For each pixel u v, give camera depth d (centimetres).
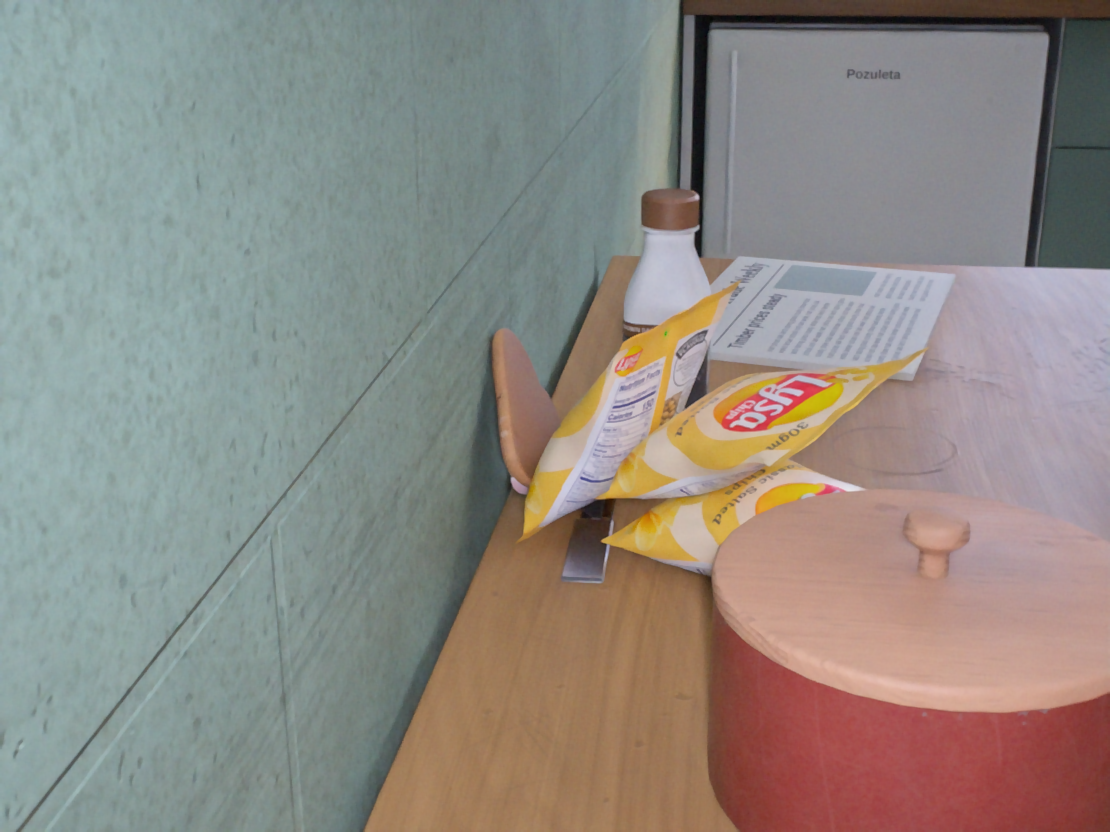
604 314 123.6
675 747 63.1
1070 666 50.8
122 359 37.1
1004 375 108.3
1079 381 106.9
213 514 43.9
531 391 88.3
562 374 109.2
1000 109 241.3
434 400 73.0
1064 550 59.3
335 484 56.5
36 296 32.6
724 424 73.7
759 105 246.7
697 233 291.0
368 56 58.3
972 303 125.9
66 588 34.7
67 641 34.8
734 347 112.9
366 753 62.9
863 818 52.4
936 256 251.2
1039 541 60.1
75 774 35.6
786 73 244.2
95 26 34.8
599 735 64.0
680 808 59.0
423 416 70.7
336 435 56.3
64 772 35.0
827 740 52.2
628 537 78.6
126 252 37.1
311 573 53.9
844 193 249.7
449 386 76.4
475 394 83.4
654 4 192.6
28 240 32.1
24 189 31.9
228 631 45.6
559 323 116.5
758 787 55.4
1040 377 107.8
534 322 103.7
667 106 224.7
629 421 78.1
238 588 46.3
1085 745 51.3
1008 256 249.4
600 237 142.4
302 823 54.2
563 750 62.9
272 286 48.2
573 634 72.4
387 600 65.4
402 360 66.1
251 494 47.1
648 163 194.5
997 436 96.8
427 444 71.9
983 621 53.8
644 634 72.3
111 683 37.4
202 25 41.3
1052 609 54.6
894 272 133.1
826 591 56.1
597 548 80.5
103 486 36.4
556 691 67.4
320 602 55.2
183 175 40.5
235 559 45.9
